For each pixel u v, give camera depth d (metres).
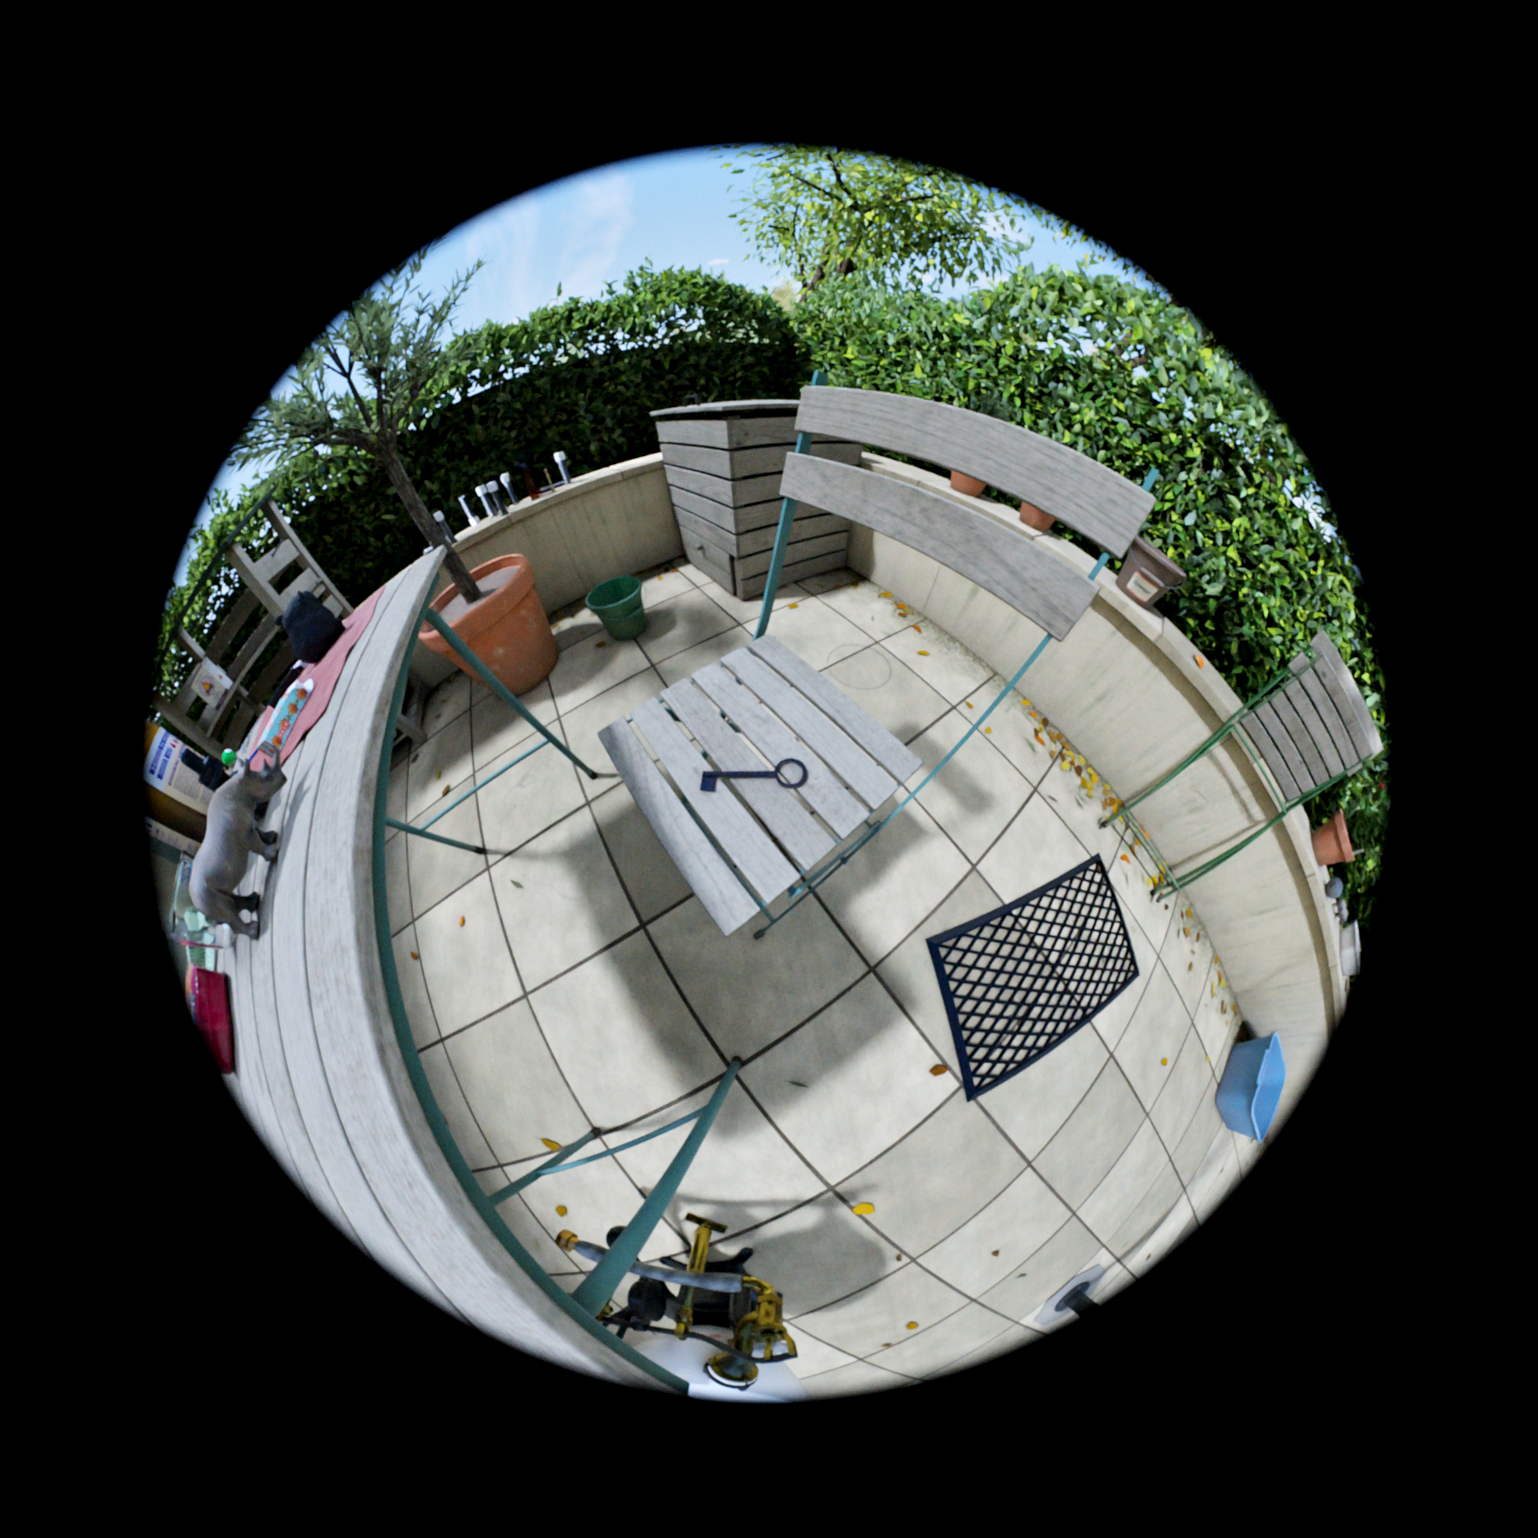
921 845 0.798
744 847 0.342
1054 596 0.190
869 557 1.338
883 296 0.525
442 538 0.592
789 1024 0.604
